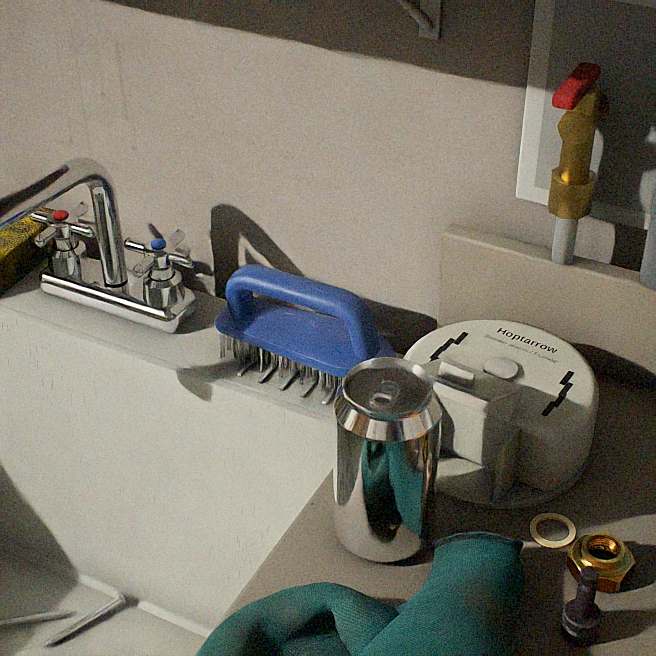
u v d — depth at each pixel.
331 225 1.013
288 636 0.695
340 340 0.970
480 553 0.729
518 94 0.862
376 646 0.642
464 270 0.916
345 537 0.752
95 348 1.031
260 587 0.743
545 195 0.883
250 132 0.999
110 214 1.008
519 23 0.831
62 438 1.116
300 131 0.974
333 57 0.919
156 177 1.080
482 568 0.715
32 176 1.158
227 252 1.089
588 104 0.787
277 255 1.062
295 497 1.003
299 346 0.964
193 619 1.160
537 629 0.715
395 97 0.912
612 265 0.870
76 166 0.950
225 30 0.954
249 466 1.012
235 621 0.690
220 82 0.985
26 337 1.068
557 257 0.865
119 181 1.105
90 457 1.110
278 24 0.927
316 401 0.964
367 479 0.708
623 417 0.870
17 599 1.191
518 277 0.896
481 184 0.919
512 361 0.821
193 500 1.070
